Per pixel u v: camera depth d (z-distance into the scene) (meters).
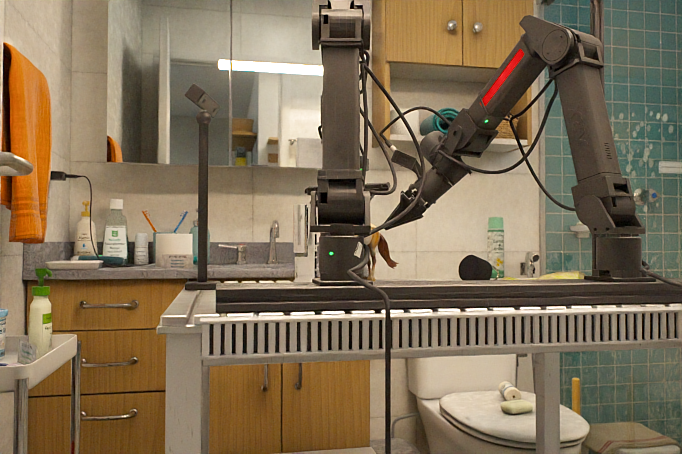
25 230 1.203
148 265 1.854
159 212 1.994
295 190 2.088
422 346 0.719
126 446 1.540
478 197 2.226
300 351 0.689
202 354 0.666
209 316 0.697
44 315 1.072
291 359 0.725
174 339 0.698
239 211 2.047
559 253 2.287
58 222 1.812
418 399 2.015
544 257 2.256
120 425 1.538
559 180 2.295
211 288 1.063
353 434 1.660
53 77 1.747
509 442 1.515
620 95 2.358
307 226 1.261
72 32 1.954
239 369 1.602
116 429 1.536
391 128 2.046
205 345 0.666
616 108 2.353
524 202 2.263
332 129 0.808
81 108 1.953
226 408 1.592
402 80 2.164
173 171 2.007
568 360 2.283
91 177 1.954
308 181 2.098
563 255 2.290
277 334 0.686
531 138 2.077
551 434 1.393
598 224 0.857
